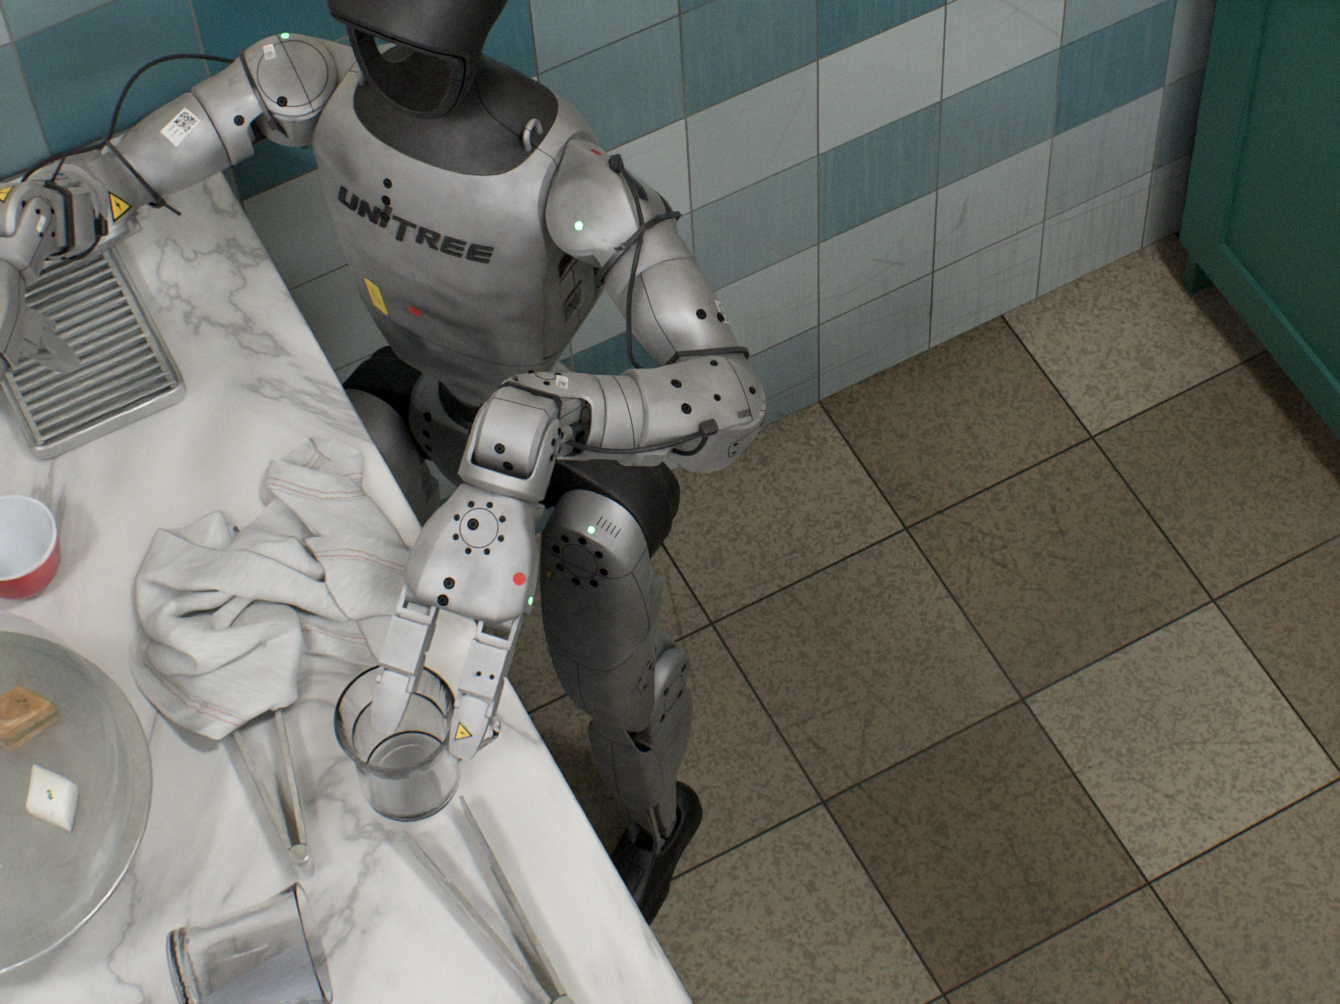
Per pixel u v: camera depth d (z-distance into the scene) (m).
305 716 2.102
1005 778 3.079
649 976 1.977
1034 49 3.072
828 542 3.259
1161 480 3.300
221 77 2.201
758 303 3.159
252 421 2.258
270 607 2.128
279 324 2.313
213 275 2.344
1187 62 3.245
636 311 2.093
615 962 1.984
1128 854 3.023
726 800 3.070
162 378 2.265
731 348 2.076
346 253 2.293
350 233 2.234
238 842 2.043
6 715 1.976
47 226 1.982
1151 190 3.409
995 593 3.215
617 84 2.760
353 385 2.536
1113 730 3.111
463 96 2.072
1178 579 3.221
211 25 2.427
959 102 3.074
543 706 3.142
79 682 2.019
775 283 3.147
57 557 2.146
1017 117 3.151
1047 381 3.384
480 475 1.921
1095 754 3.094
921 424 3.352
